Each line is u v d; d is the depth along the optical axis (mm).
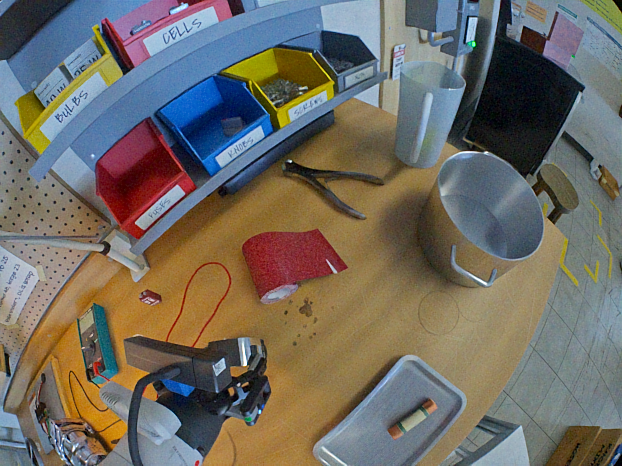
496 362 255
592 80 664
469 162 329
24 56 90
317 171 472
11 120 136
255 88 321
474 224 371
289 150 535
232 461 248
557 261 294
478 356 269
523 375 773
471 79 1383
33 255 269
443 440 217
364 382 292
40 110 144
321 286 376
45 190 247
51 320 350
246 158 341
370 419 259
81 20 134
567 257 988
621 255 730
